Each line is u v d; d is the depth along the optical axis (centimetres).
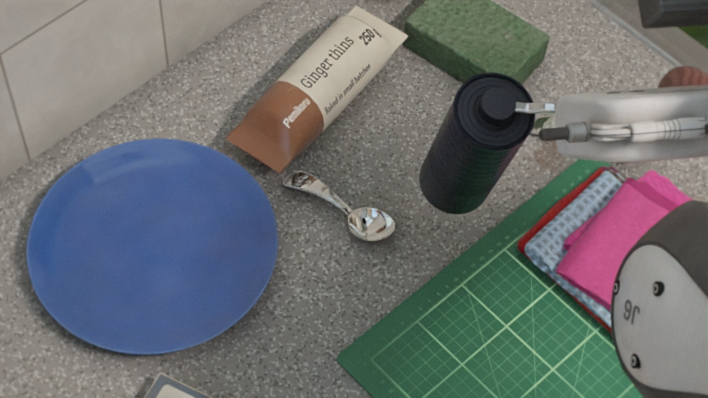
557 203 108.3
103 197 107.1
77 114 110.3
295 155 107.5
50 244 104.0
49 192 105.7
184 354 100.7
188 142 108.9
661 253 56.2
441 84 116.0
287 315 102.9
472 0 116.8
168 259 104.5
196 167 108.6
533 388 100.1
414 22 115.1
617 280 59.1
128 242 105.1
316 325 102.5
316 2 120.5
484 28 115.1
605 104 70.3
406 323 102.6
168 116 112.8
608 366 101.4
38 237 103.7
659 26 72.0
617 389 100.4
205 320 101.1
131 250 104.7
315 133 108.8
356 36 111.1
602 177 108.5
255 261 103.9
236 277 103.4
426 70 116.8
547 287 104.9
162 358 100.4
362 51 110.8
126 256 104.4
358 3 120.7
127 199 107.3
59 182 106.4
